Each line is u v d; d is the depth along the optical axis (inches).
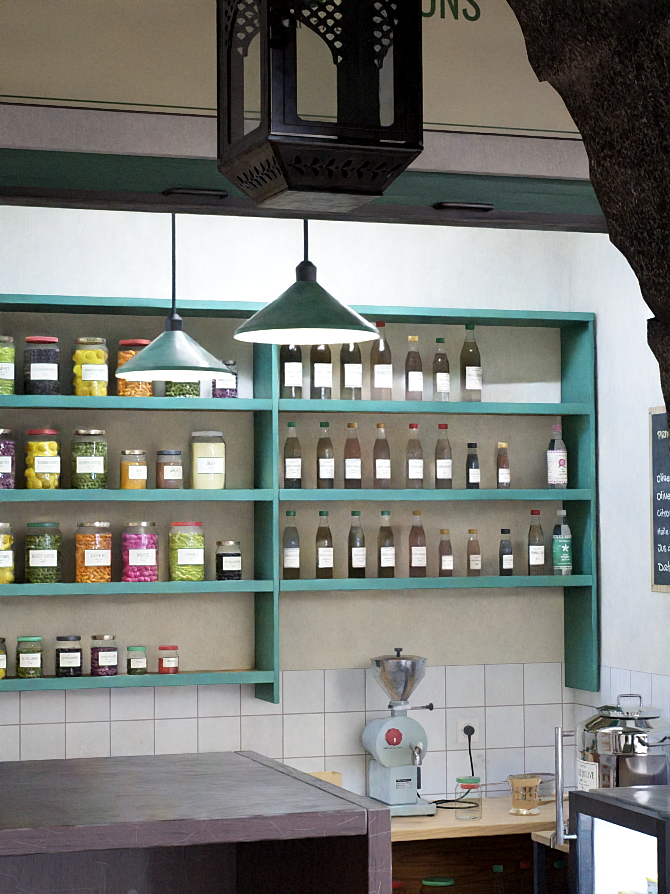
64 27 147.34
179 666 249.08
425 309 251.65
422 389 253.36
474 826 236.61
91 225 248.09
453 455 262.53
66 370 246.19
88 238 247.89
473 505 263.12
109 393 247.82
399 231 261.55
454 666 261.03
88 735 244.80
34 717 242.73
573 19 73.14
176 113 149.87
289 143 78.51
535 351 267.13
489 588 263.30
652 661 244.22
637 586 248.38
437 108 156.83
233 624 251.62
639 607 247.79
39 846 53.27
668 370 77.36
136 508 248.25
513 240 266.85
